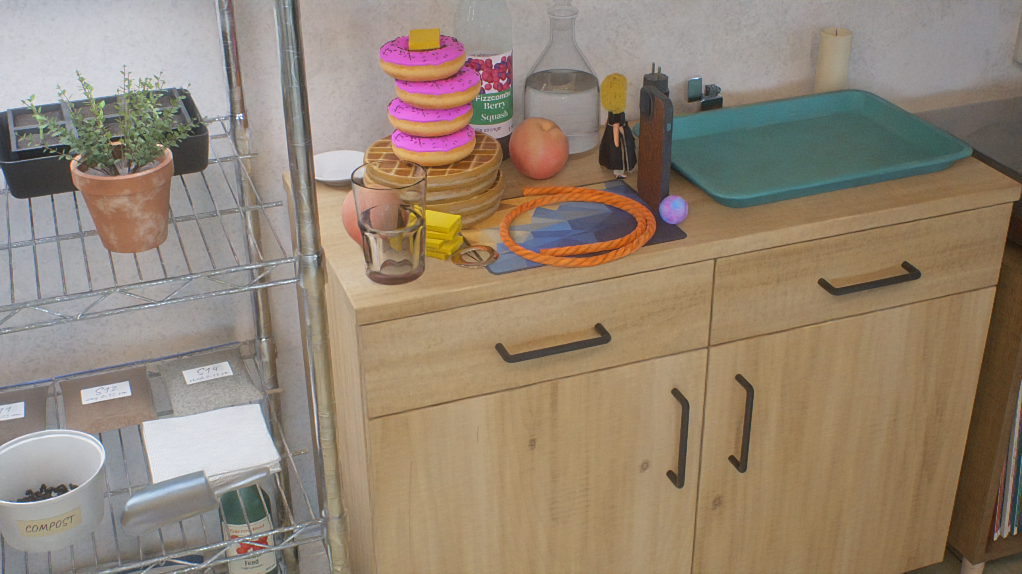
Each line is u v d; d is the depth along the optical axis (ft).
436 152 5.048
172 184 5.610
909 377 5.828
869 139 5.949
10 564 6.180
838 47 6.222
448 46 4.977
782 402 5.610
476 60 5.501
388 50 4.958
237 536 6.121
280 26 3.879
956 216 5.480
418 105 4.987
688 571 5.884
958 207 5.443
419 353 4.809
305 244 4.229
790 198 5.384
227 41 5.259
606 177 5.619
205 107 5.508
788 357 5.500
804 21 6.406
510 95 5.656
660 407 5.366
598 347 5.103
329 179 5.441
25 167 4.592
